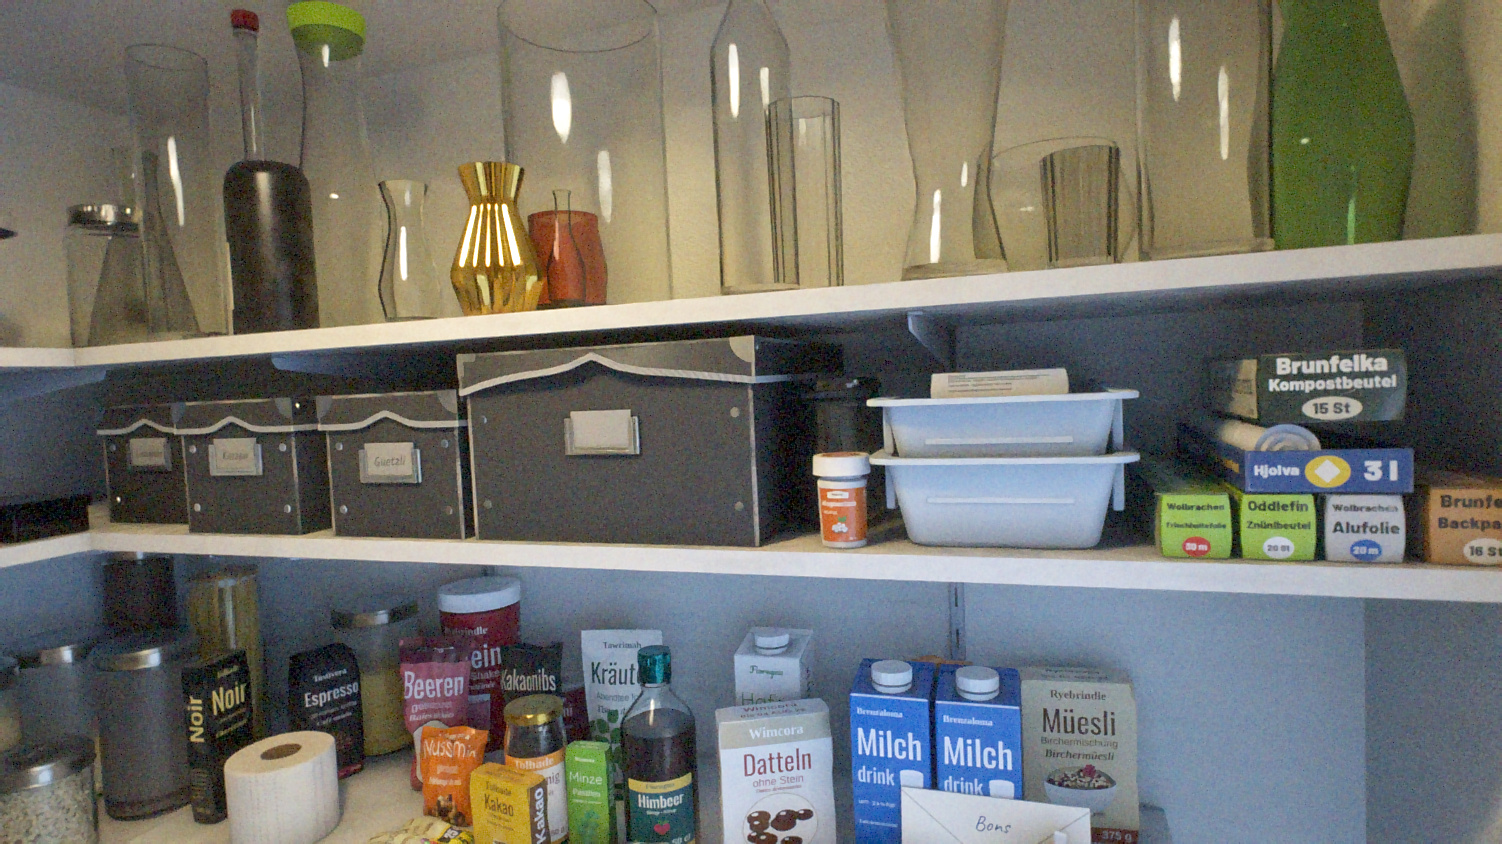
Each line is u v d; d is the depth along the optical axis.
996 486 0.620
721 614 1.096
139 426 0.965
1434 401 0.697
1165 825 0.887
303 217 0.854
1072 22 0.911
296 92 1.272
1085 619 0.947
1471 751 0.653
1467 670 0.656
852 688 0.793
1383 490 0.533
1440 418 0.688
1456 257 0.503
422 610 1.258
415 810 0.993
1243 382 0.588
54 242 1.240
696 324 0.700
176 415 0.880
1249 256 0.539
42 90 1.218
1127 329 0.913
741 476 0.679
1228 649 0.901
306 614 1.335
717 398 0.682
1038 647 0.966
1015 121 0.937
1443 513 0.524
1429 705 0.721
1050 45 0.920
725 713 0.829
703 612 1.104
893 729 0.772
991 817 0.742
